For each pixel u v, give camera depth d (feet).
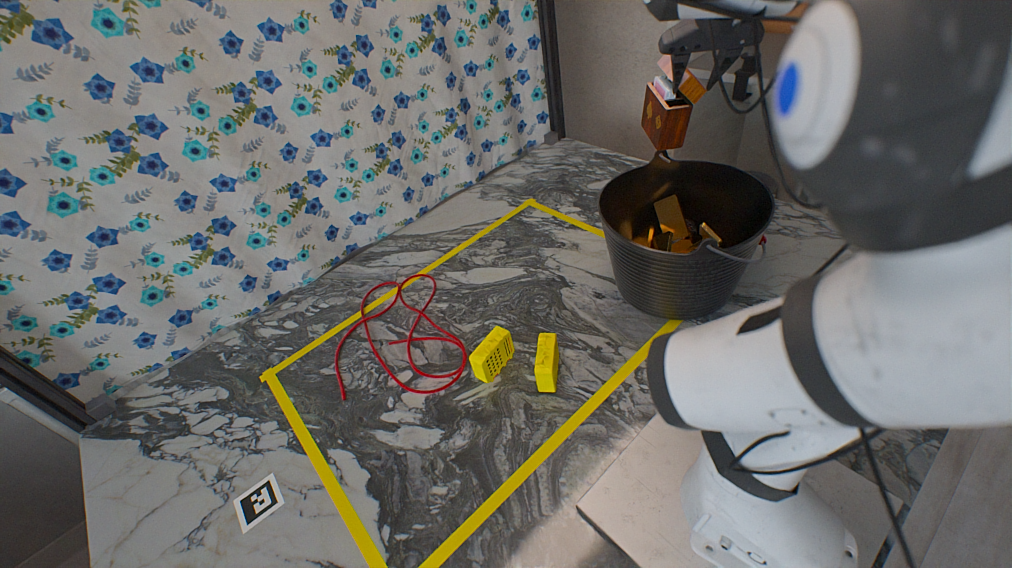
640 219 3.574
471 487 2.532
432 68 4.163
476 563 2.246
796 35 0.652
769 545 1.820
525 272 3.803
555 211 4.390
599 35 6.142
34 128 2.673
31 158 2.719
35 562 5.101
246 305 3.926
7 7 2.404
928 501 4.281
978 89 0.485
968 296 0.621
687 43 2.152
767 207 2.836
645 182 3.427
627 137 6.743
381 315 3.714
